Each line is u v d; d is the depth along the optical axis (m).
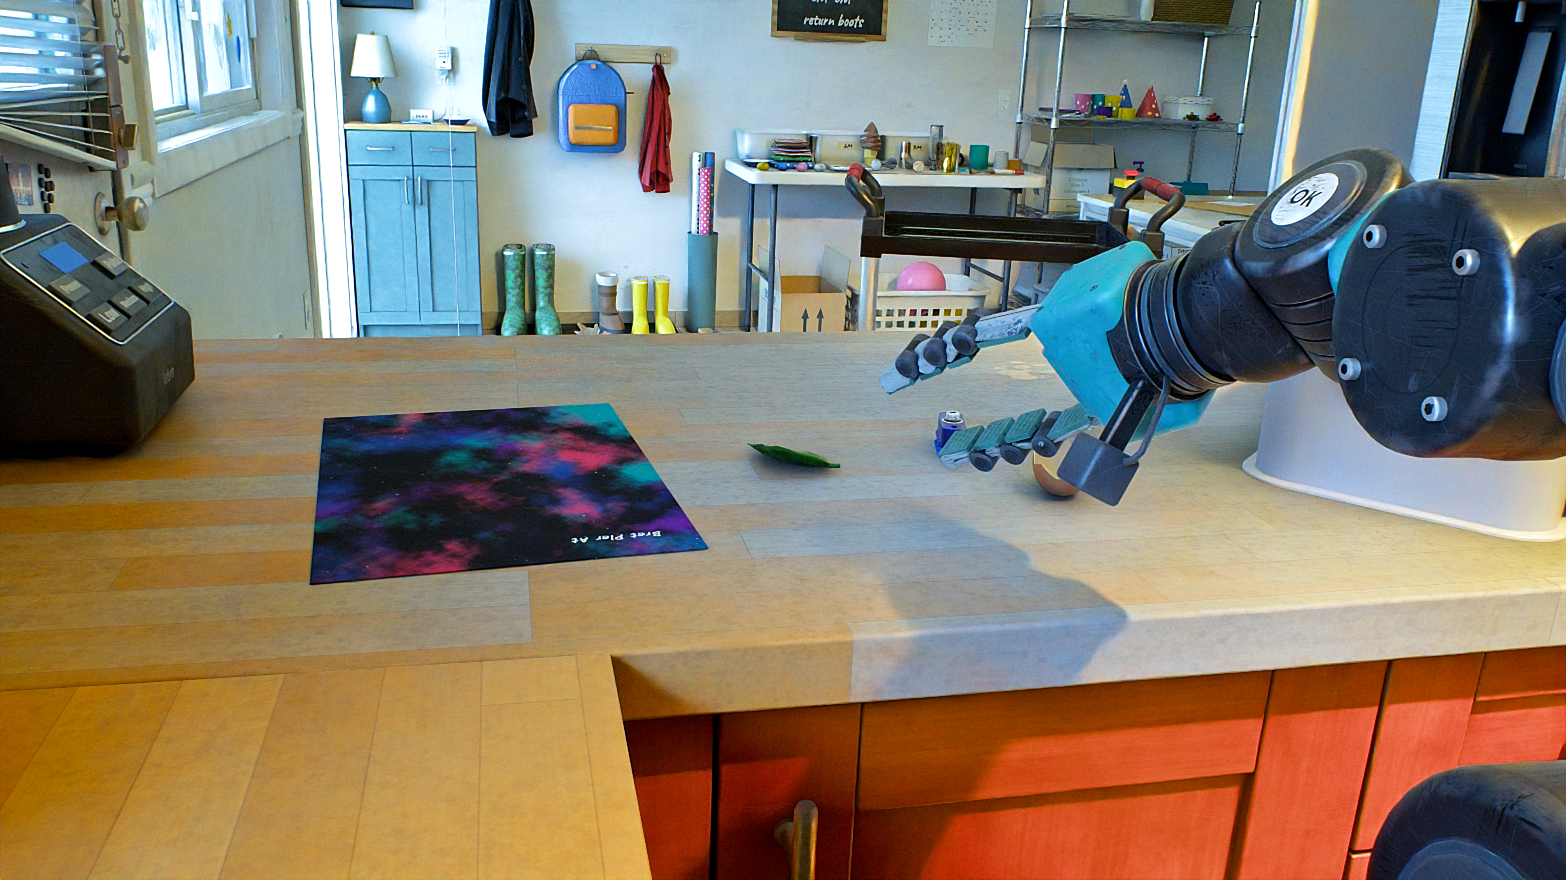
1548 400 0.368
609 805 0.452
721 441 0.875
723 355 1.119
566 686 0.535
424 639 0.571
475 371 1.034
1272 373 0.537
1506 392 0.364
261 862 0.413
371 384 0.984
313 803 0.446
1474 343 0.371
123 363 0.772
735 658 0.581
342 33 4.785
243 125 2.927
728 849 0.639
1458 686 0.711
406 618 0.591
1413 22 2.652
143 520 0.696
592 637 0.580
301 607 0.598
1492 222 0.365
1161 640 0.630
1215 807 0.709
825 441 0.884
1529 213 0.369
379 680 0.534
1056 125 5.079
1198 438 0.924
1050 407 0.992
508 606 0.608
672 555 0.676
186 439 0.836
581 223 5.201
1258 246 0.497
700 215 5.161
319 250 4.808
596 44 4.980
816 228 5.421
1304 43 2.615
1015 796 0.676
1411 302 0.399
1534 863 0.323
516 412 0.922
